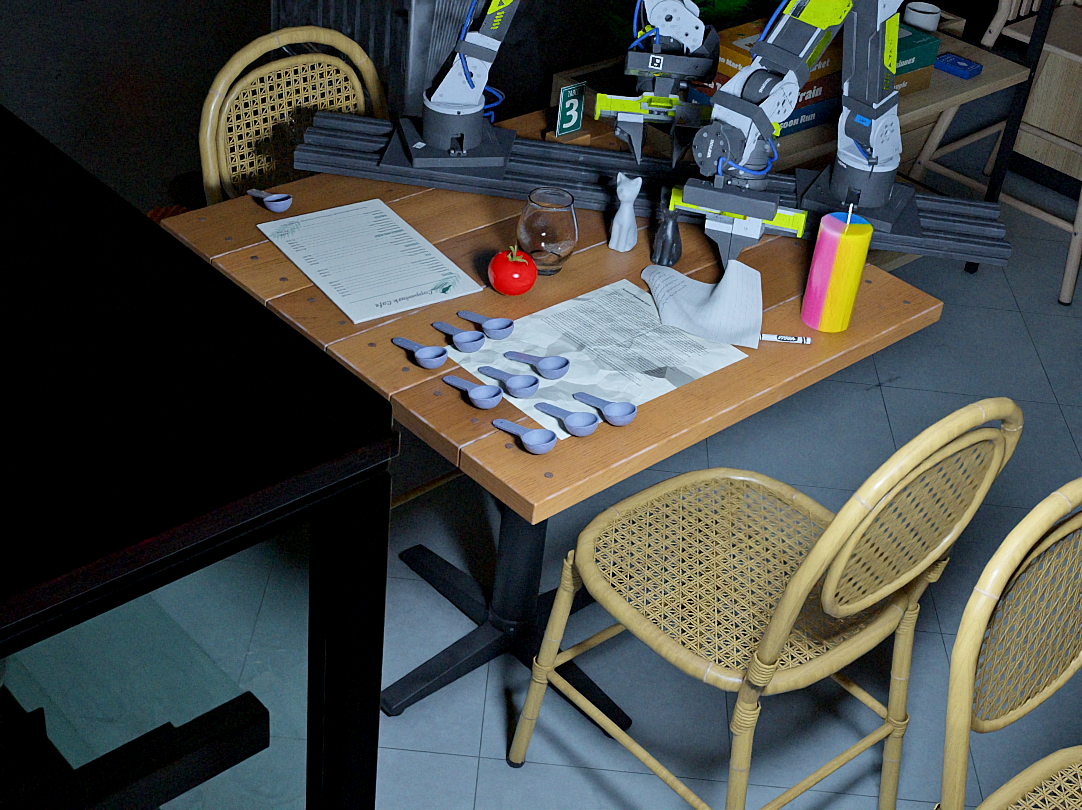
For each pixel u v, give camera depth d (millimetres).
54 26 4635
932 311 2207
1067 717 2616
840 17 2038
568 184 2350
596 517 2214
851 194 2363
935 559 1999
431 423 1855
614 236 2246
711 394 1964
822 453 3186
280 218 2237
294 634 2604
